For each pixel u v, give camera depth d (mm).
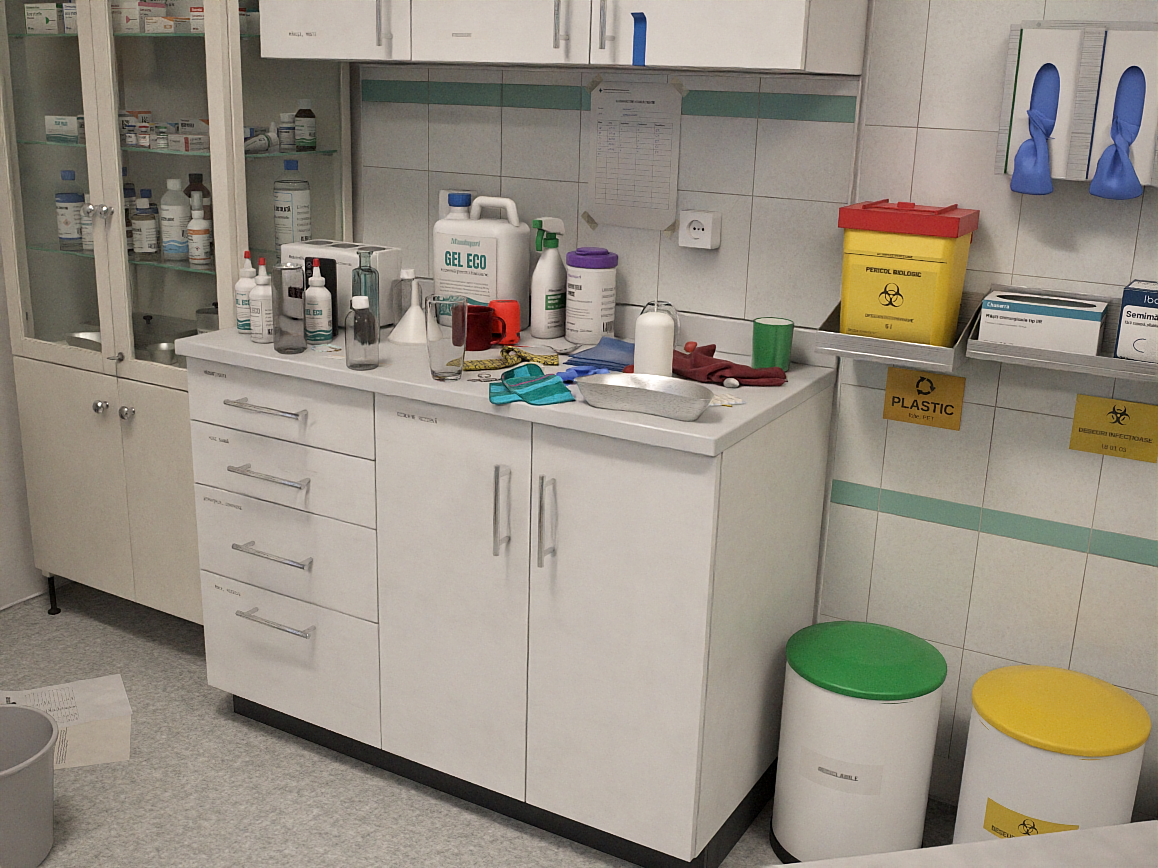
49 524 3118
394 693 2405
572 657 2158
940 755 2463
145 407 2818
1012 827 2028
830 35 2052
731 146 2389
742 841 2367
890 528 2406
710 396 1976
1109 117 1965
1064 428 2192
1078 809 1976
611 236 2571
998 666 2358
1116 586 2209
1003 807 2034
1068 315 2022
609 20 2109
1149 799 2266
